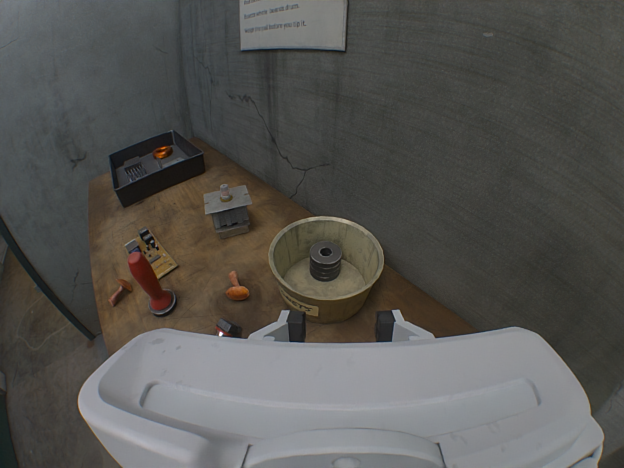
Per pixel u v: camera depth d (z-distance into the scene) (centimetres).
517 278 29.4
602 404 17.9
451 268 38.3
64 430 61.8
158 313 37.7
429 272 42.3
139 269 32.3
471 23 19.5
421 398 7.0
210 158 84.7
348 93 38.3
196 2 57.0
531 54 16.5
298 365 9.2
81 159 73.5
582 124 15.6
